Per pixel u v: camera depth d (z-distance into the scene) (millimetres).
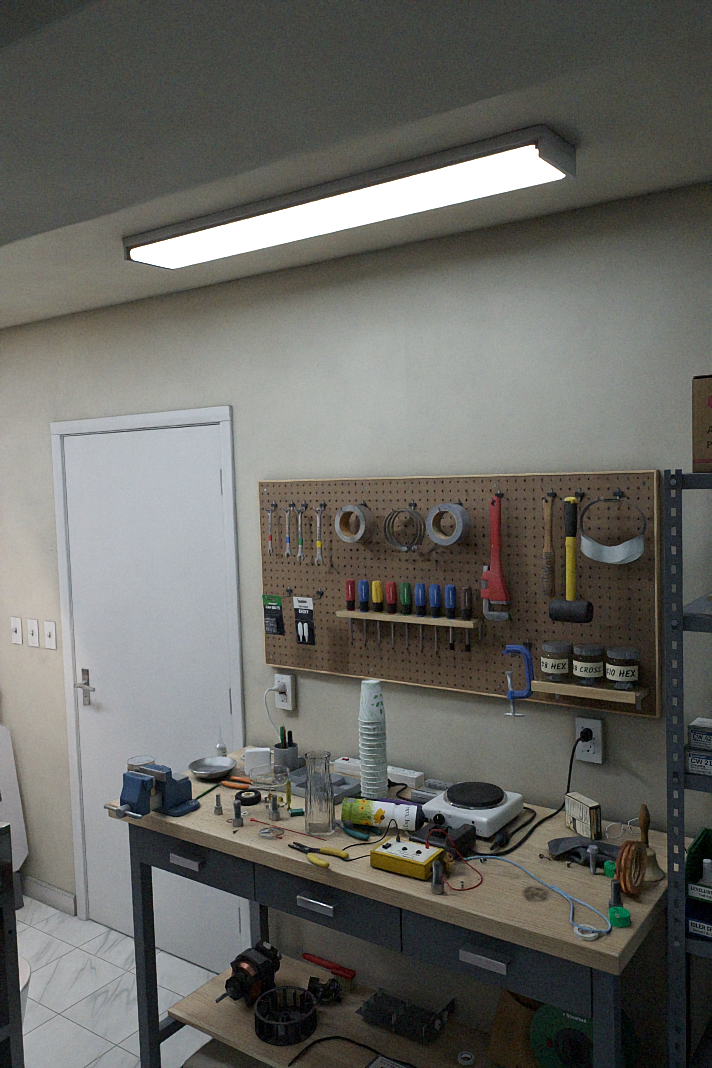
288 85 829
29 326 3596
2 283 2866
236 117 900
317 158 1817
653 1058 2279
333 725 2818
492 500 2351
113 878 3540
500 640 2419
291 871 2128
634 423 2189
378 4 690
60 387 3507
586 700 2287
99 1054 2802
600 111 1621
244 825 2330
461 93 859
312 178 1940
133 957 3363
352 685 2762
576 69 815
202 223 2198
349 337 2672
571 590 2206
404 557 2583
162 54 761
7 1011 2104
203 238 2208
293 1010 2655
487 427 2425
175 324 3104
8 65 772
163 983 3184
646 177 2006
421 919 1970
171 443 3162
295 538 2820
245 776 2708
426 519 2428
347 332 2675
